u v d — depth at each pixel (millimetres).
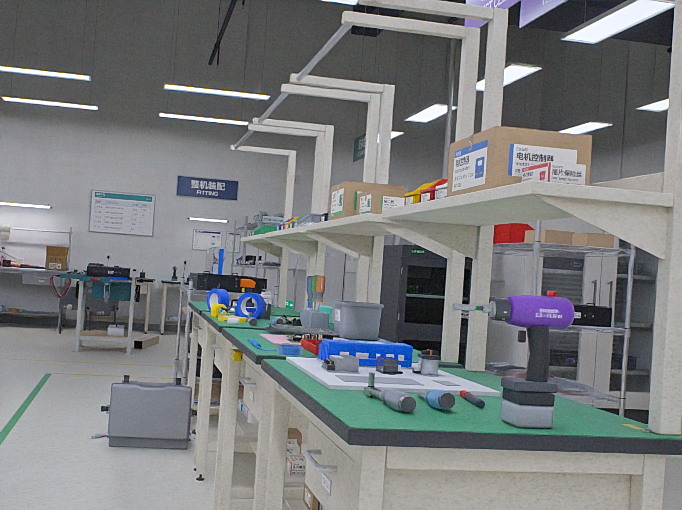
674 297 1561
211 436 4686
